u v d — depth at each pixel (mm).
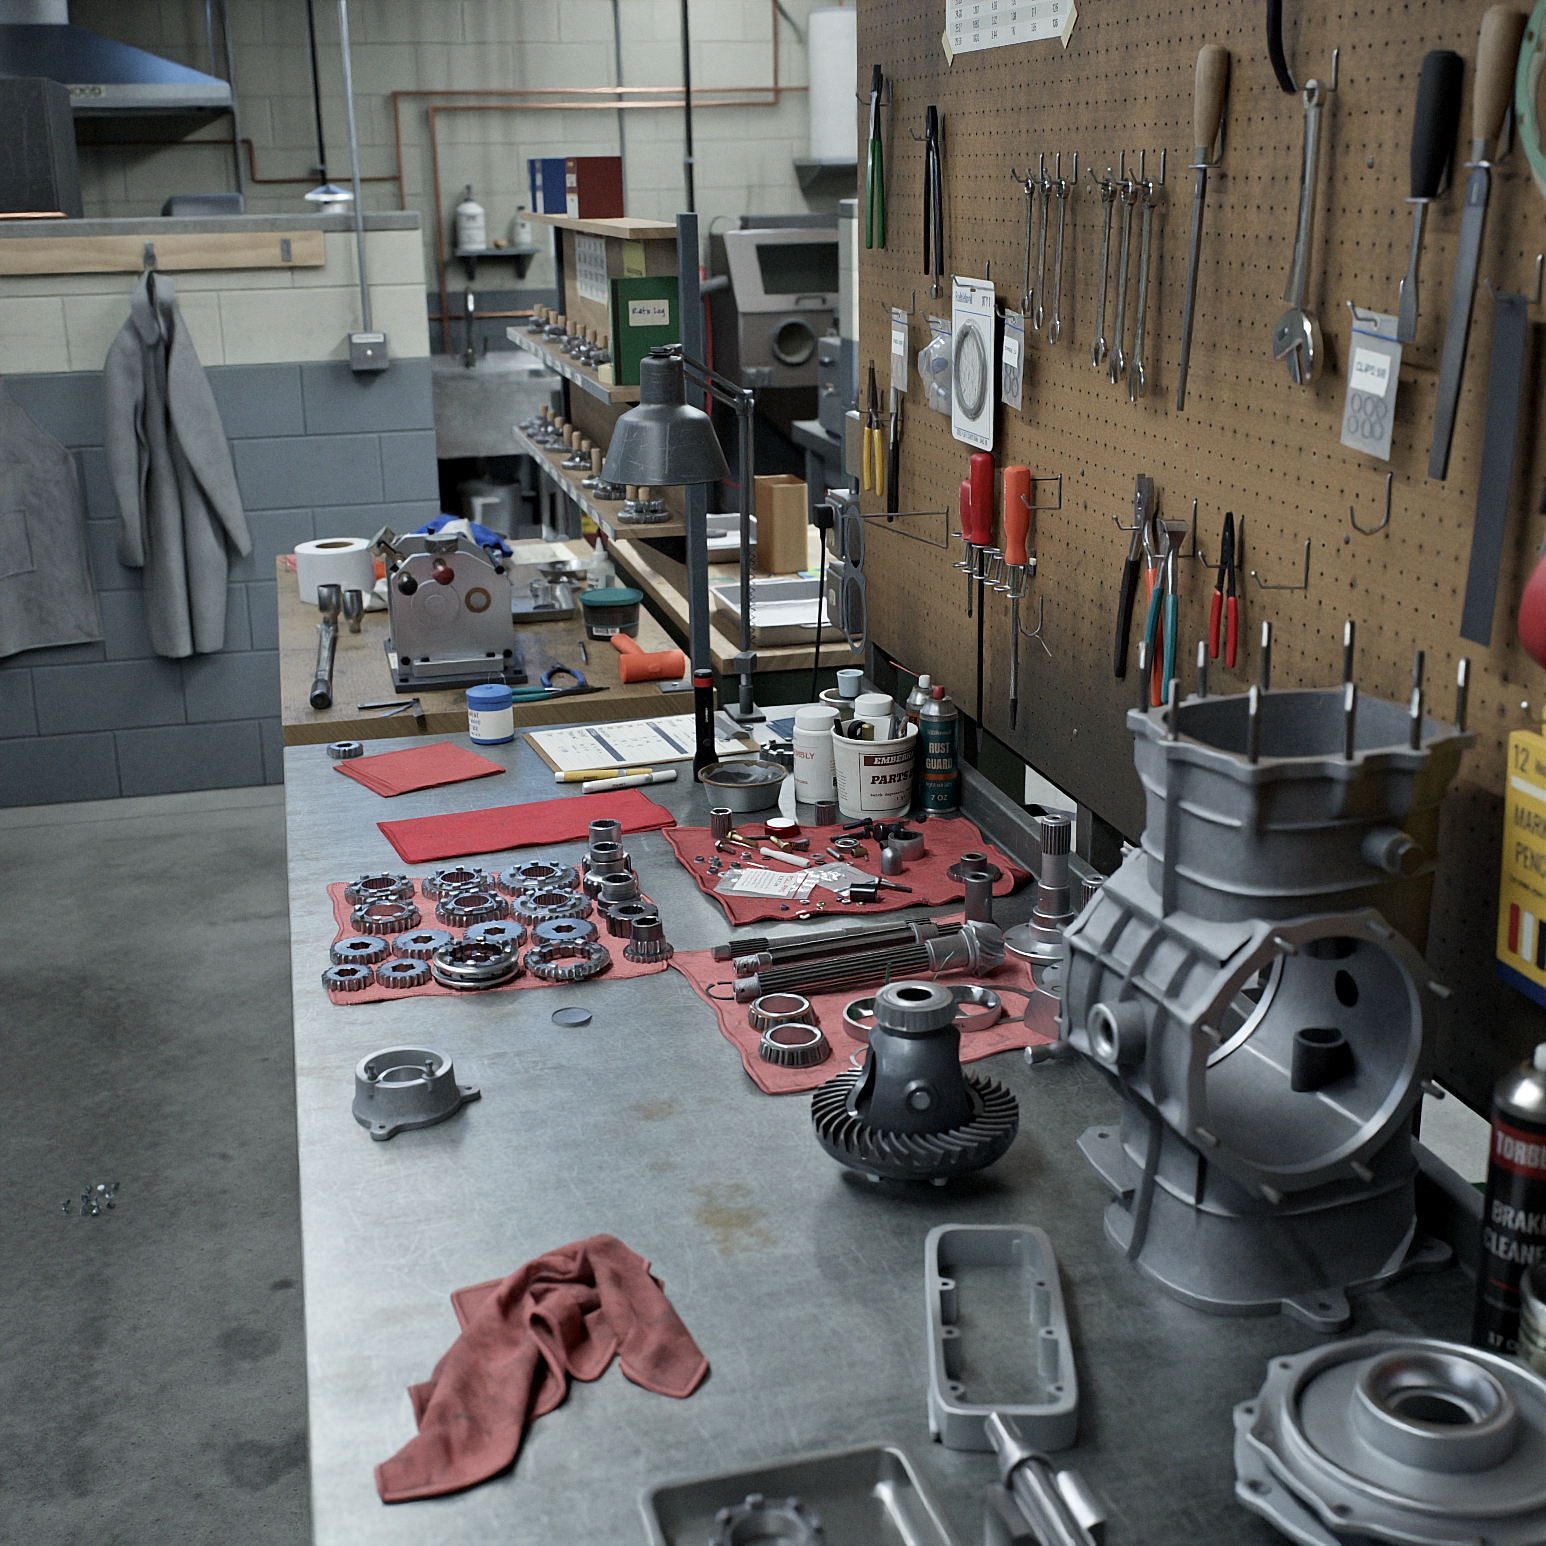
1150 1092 1480
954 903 2332
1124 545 2146
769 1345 1468
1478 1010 1558
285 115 8318
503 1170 1732
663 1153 1756
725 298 8585
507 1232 1631
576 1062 1938
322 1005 2082
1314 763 1385
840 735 2646
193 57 8174
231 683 5786
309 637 3729
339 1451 1356
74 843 5418
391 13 8308
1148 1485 1305
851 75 8403
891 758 2601
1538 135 1358
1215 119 1826
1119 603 2141
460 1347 1420
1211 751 1412
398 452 5718
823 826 2600
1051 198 2260
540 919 2277
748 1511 1254
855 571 2699
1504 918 1468
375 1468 1318
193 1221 3450
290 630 3789
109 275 5405
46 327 5403
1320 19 1659
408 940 2215
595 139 8642
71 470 5490
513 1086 1890
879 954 2086
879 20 2820
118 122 8174
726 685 3559
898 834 2489
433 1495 1306
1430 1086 1478
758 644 3604
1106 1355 1447
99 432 5510
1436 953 1610
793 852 2512
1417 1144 1641
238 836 5448
